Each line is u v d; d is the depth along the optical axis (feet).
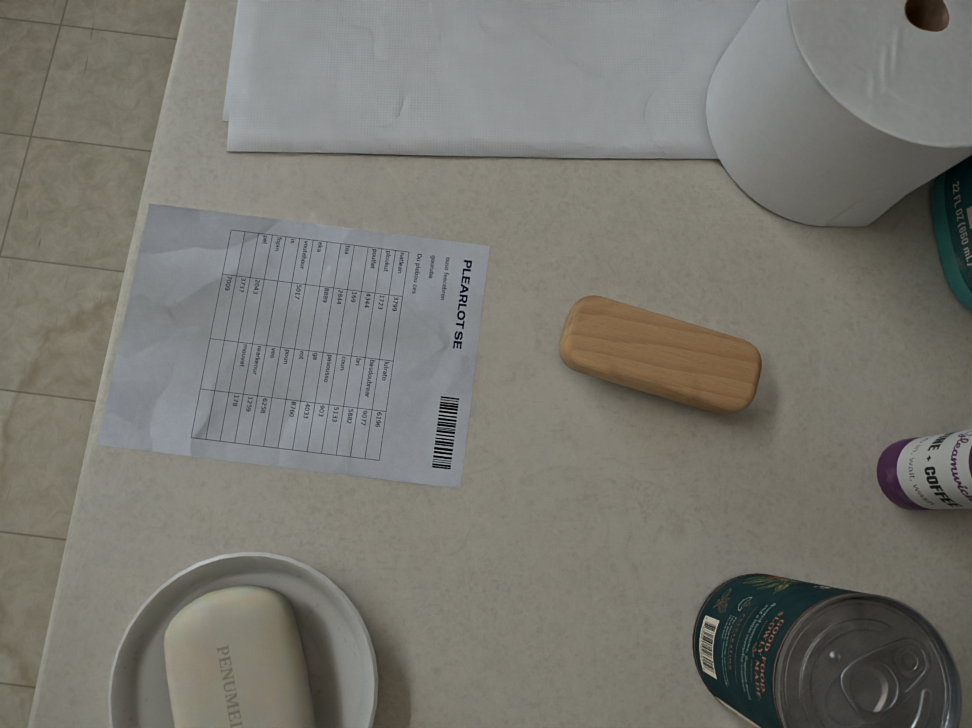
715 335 1.161
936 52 1.032
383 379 1.232
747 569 1.204
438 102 1.327
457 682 1.149
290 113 1.308
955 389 1.281
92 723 1.111
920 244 1.330
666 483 1.224
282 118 1.306
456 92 1.333
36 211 4.297
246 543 1.172
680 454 1.235
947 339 1.298
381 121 1.314
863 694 0.868
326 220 1.281
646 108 1.346
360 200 1.291
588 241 1.298
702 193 1.327
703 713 1.158
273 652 1.021
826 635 0.875
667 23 1.383
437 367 1.241
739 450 1.241
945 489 1.081
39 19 4.531
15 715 3.781
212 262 1.256
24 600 3.890
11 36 4.500
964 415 1.273
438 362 1.243
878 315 1.300
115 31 4.541
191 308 1.239
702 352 1.154
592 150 1.325
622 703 1.155
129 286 1.241
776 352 1.277
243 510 1.182
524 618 1.172
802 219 1.306
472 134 1.319
